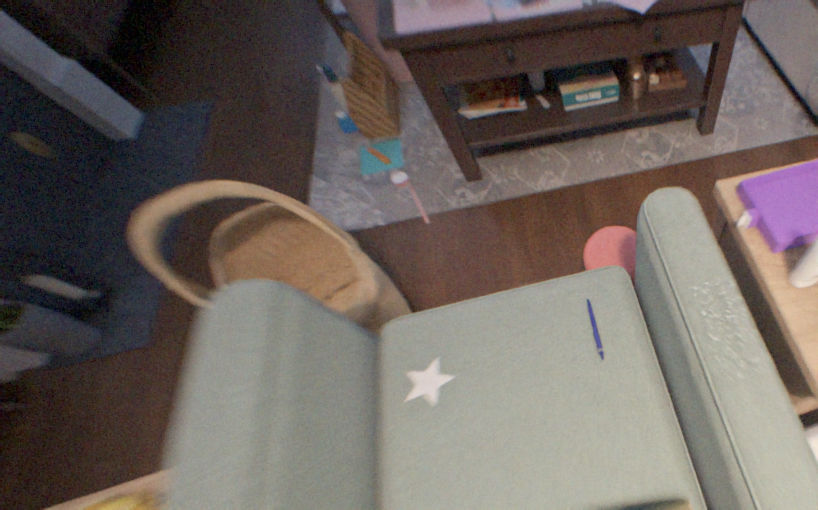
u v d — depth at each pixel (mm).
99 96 1245
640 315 565
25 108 1095
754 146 1378
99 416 917
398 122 1366
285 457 347
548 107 1230
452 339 529
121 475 863
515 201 1242
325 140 1328
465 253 1149
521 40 940
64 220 1118
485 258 1143
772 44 1494
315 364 412
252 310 374
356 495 423
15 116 1070
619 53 1041
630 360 522
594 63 1243
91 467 869
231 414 329
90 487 851
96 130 1259
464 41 906
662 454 471
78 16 1254
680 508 412
